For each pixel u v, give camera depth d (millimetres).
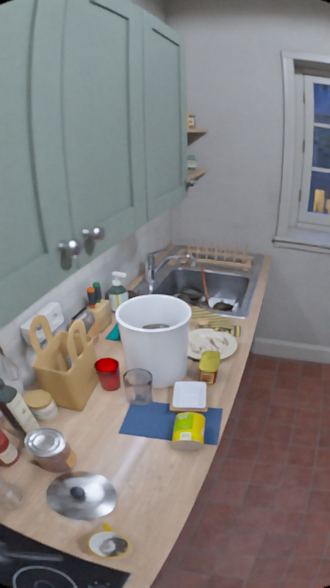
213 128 1631
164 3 1125
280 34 1128
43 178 437
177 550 1060
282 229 1846
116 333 1284
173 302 1022
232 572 905
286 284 2056
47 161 433
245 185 1780
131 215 744
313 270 1942
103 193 622
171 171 947
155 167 830
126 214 719
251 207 1846
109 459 766
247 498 1343
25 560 431
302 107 1559
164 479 709
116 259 1463
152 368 957
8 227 409
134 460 766
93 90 480
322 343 2217
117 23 439
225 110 1544
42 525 549
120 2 393
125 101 593
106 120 554
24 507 593
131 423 884
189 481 702
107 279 1421
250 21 1116
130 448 803
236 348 1165
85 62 412
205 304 1670
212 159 1746
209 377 999
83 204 554
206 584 844
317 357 2279
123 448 803
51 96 383
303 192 1889
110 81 515
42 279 494
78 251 515
